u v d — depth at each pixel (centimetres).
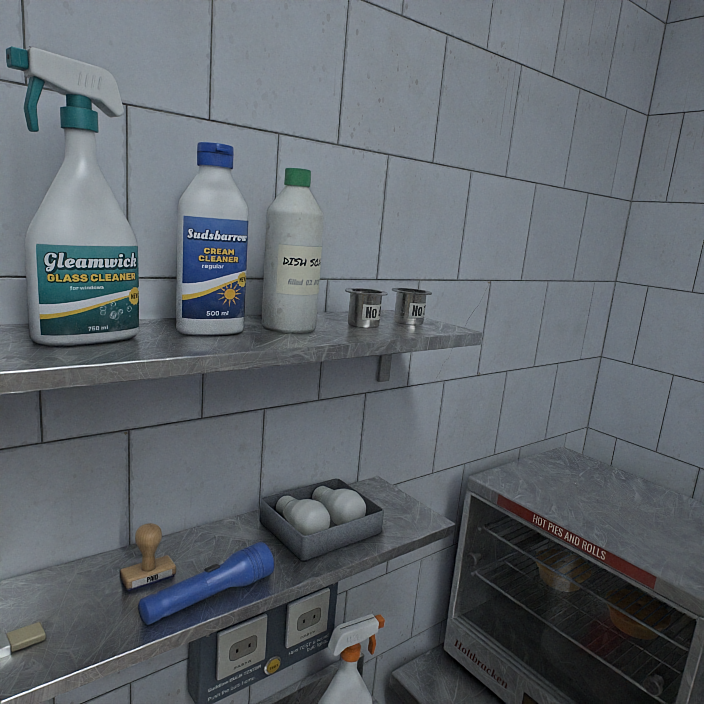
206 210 61.3
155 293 72.1
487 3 95.4
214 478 84.1
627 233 141.6
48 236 52.1
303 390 90.6
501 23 98.5
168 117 68.0
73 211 53.2
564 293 131.3
